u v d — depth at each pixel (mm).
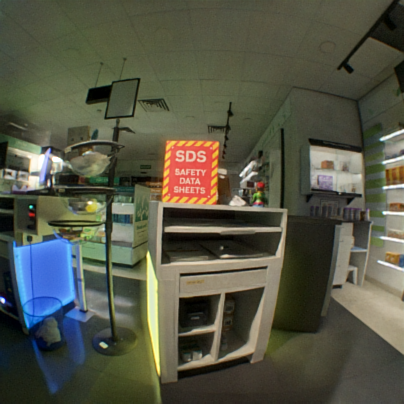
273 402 635
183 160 927
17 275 880
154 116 3913
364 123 2270
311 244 1238
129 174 8093
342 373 725
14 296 889
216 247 1120
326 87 2264
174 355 803
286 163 2901
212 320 951
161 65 2226
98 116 3777
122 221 2702
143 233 3063
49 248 1201
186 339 1075
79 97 2884
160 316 782
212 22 1472
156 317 805
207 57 2052
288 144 2797
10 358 609
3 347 659
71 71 2113
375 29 998
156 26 1525
